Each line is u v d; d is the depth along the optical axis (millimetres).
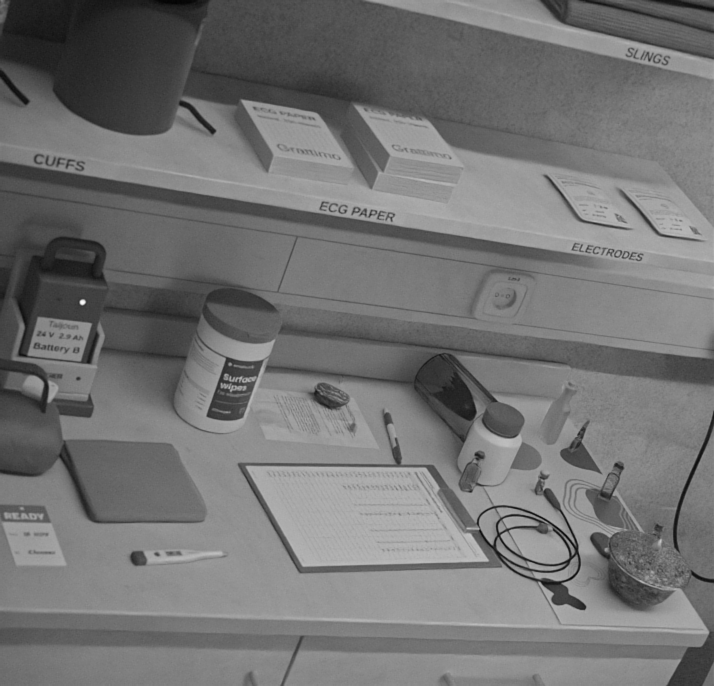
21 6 2150
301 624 2152
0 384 2276
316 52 2331
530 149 2494
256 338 2326
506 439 2513
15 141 1937
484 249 2565
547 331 2695
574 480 2654
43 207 2256
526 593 2368
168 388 2454
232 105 2234
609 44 2125
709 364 2955
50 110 2031
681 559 2440
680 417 3009
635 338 2771
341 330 2630
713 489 3154
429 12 2011
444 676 2321
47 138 1971
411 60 2390
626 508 2649
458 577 2340
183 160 2054
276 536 2264
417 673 2304
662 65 2173
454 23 2380
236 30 2271
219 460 2357
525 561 2428
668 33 2152
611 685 2469
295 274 2460
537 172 2433
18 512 2110
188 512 2212
